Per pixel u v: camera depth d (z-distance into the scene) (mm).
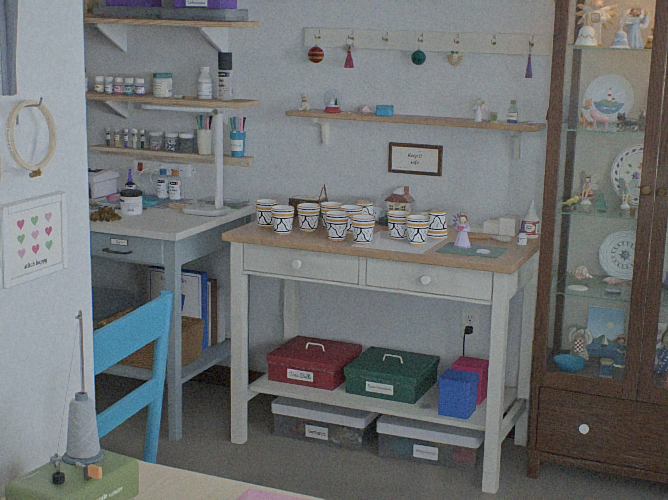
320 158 4073
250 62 4107
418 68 3854
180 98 4088
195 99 4097
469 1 3736
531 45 3664
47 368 1843
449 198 3905
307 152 4089
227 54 4038
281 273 3659
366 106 3884
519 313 3888
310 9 3970
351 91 3971
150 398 2415
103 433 2227
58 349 1866
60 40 1782
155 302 2347
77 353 1918
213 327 4226
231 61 4057
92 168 4316
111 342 2180
